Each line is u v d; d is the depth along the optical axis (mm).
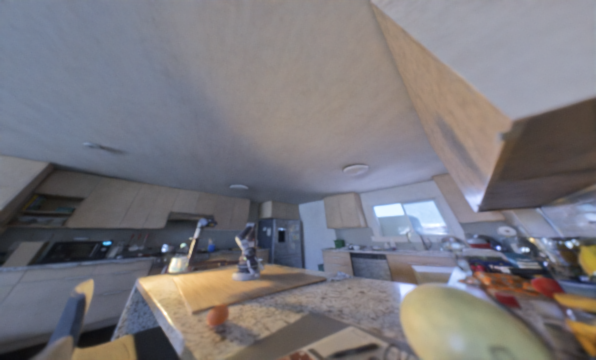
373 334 426
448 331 250
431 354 254
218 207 3581
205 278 1008
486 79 286
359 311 559
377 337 413
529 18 279
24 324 1555
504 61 279
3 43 821
